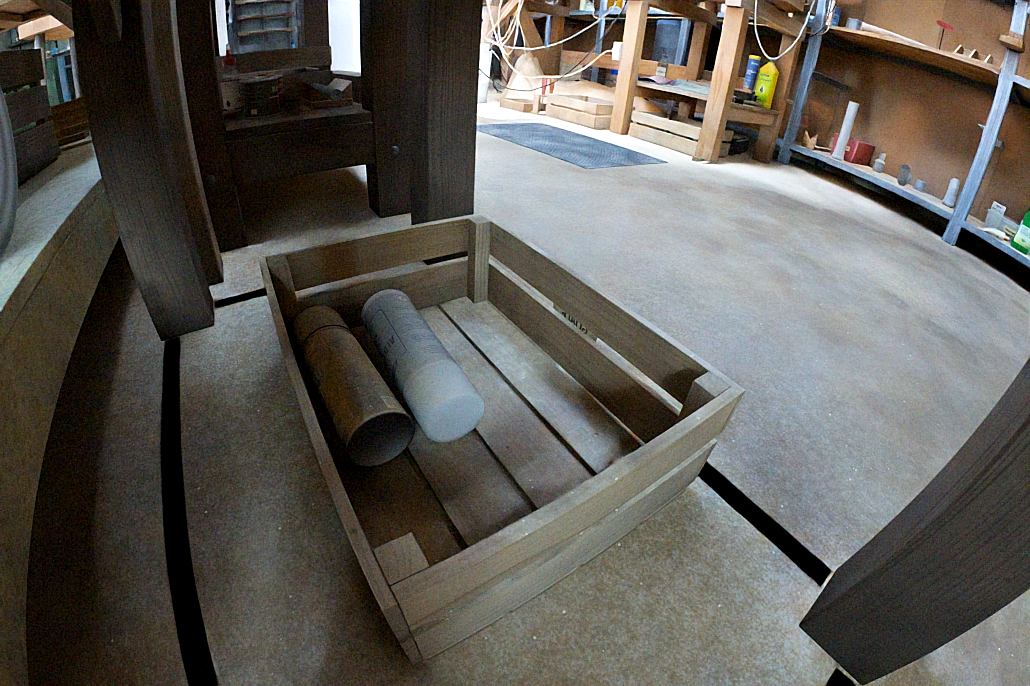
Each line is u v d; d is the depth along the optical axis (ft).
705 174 4.857
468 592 0.689
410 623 0.633
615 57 5.991
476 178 3.748
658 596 0.978
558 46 9.285
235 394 1.417
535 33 8.700
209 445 1.219
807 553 1.065
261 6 15.133
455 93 1.822
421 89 1.793
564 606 0.952
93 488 0.989
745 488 1.266
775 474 1.314
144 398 1.330
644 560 1.063
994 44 3.482
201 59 1.696
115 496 0.991
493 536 0.674
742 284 2.467
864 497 1.224
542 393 1.538
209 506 1.046
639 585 1.003
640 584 1.006
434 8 1.546
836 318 2.245
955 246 4.336
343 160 2.482
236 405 1.375
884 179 5.228
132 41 0.987
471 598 0.715
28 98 1.557
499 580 0.739
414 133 1.983
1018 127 3.614
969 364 1.971
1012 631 0.704
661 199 3.726
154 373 1.443
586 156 4.826
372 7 2.047
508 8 7.590
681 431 0.896
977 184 3.781
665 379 1.219
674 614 0.937
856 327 2.184
